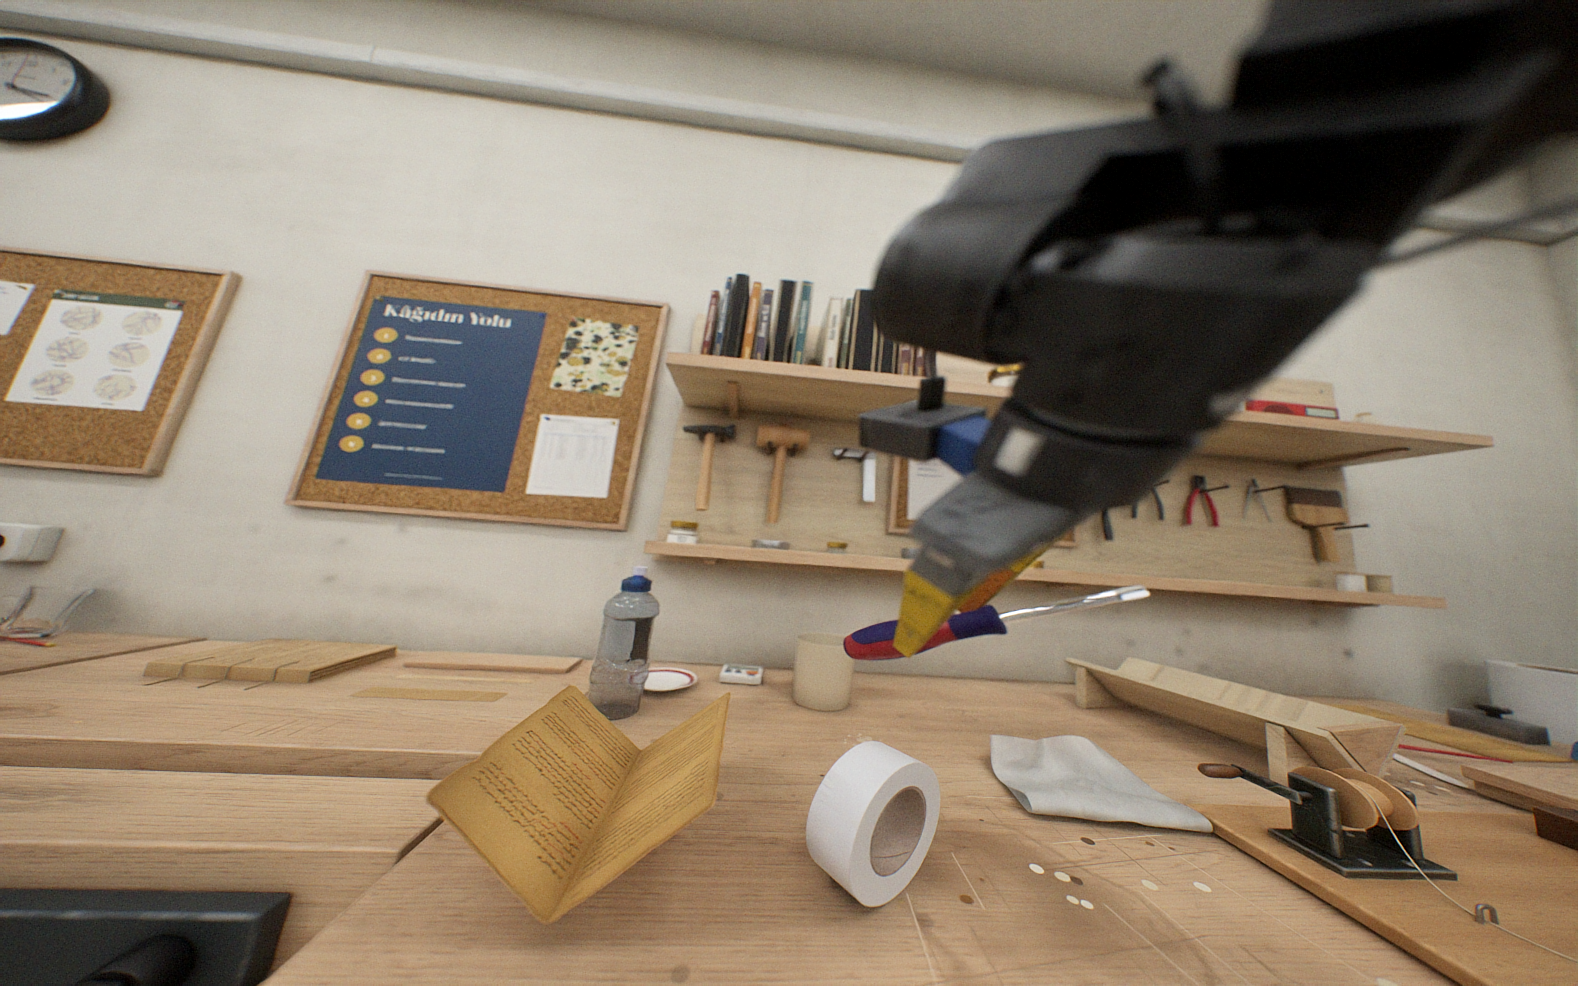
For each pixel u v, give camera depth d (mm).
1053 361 114
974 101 1116
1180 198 109
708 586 841
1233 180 98
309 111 952
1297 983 245
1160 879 321
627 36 1060
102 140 900
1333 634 934
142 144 906
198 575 770
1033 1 980
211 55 951
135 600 755
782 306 744
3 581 743
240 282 871
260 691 542
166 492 790
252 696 526
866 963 238
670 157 1009
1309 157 87
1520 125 85
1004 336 124
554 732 354
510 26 1037
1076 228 115
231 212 895
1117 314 96
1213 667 898
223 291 847
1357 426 767
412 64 948
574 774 333
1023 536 131
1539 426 1082
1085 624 891
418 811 337
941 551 144
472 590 804
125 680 546
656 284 947
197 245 877
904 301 141
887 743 522
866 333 749
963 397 732
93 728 425
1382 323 1098
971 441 163
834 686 618
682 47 1068
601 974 222
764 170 1024
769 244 989
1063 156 113
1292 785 361
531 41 1034
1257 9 967
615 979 220
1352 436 784
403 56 950
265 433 823
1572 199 82
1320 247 76
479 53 1016
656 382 907
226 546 782
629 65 1045
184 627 754
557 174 975
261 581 777
